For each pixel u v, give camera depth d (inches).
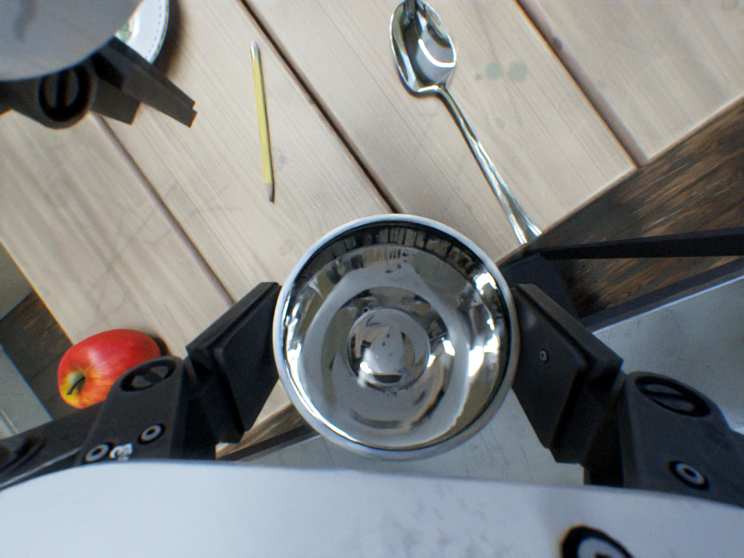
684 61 8.03
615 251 21.77
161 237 10.30
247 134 9.65
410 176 9.14
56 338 48.19
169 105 2.37
